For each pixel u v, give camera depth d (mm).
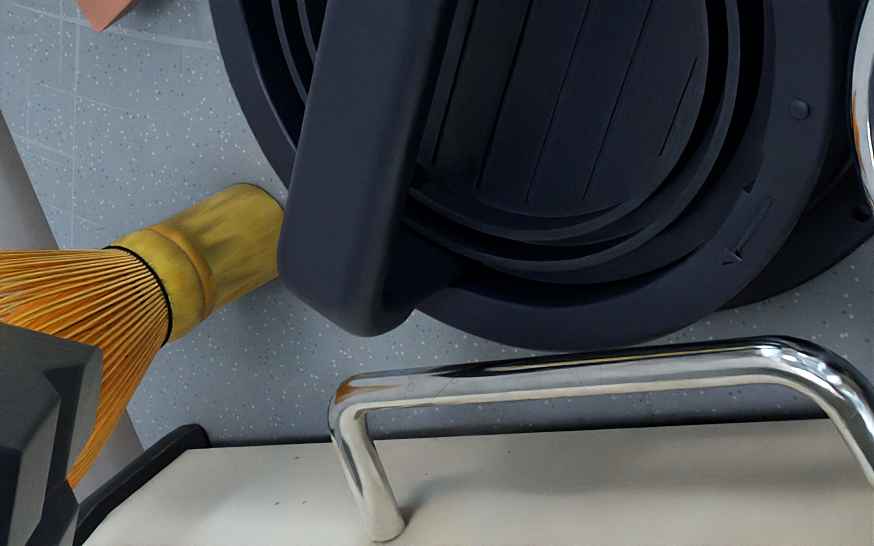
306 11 334
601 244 311
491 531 336
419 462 383
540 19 303
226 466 438
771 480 302
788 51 260
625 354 286
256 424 455
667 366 278
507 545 329
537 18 303
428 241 334
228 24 346
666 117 292
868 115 191
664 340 347
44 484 78
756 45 272
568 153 310
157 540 417
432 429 406
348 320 309
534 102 311
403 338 401
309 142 295
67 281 364
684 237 299
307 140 296
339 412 341
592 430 356
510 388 305
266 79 347
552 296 320
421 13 267
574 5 297
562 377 295
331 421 345
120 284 375
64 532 88
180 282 388
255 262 406
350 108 285
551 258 315
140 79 433
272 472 419
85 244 478
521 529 331
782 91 263
